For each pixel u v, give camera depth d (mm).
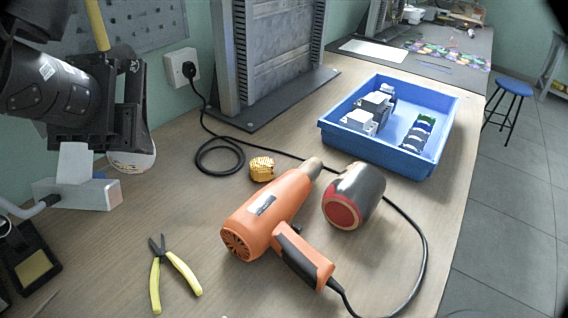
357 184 463
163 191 565
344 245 479
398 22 1839
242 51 673
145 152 314
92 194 249
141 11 577
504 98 2880
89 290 399
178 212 524
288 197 465
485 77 1132
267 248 470
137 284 412
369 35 1444
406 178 614
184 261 447
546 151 2121
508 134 2292
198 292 394
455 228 509
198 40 763
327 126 656
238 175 608
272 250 468
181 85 739
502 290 1210
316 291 415
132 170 362
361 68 1114
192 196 557
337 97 907
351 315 375
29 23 164
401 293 413
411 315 387
